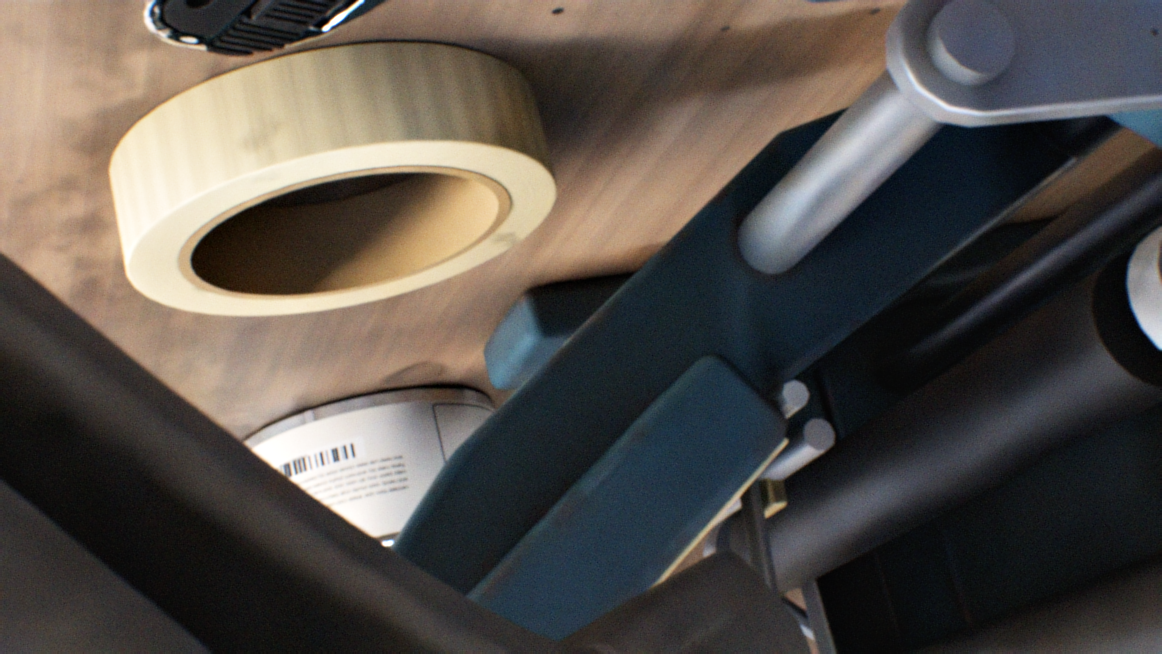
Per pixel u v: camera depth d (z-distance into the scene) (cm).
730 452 33.8
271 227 46.8
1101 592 39.6
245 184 38.8
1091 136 41.4
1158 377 37.8
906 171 40.9
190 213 39.6
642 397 37.1
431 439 66.5
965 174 41.3
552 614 31.7
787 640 14.3
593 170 50.1
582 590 32.0
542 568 31.9
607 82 44.5
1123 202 48.5
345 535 5.2
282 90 38.7
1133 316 38.2
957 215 40.9
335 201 47.6
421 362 64.3
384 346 61.4
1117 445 64.2
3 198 42.6
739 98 47.5
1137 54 32.1
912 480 46.4
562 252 56.3
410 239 47.0
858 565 59.8
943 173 41.1
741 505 38.8
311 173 39.1
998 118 31.0
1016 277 53.7
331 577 5.0
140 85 38.8
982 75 30.5
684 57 44.1
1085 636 39.7
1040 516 62.3
